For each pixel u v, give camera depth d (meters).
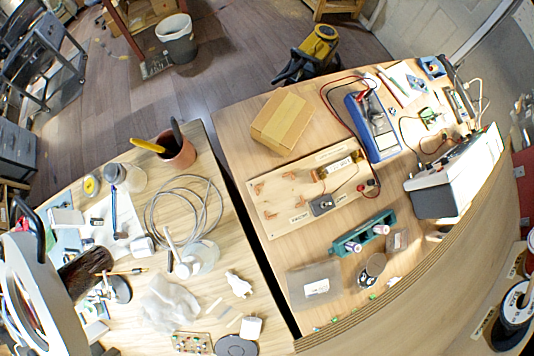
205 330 0.341
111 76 1.417
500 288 0.064
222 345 0.326
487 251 0.093
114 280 0.344
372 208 0.399
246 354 0.321
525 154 0.082
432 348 0.075
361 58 1.447
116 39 1.537
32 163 1.160
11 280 0.064
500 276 0.078
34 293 0.059
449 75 0.485
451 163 0.279
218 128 0.437
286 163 0.420
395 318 0.089
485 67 0.562
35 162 1.229
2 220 0.680
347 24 1.552
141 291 0.357
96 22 1.610
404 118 0.449
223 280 0.369
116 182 0.316
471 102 0.433
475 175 0.260
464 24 0.551
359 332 0.088
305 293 0.335
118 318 0.335
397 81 0.469
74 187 0.406
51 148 1.276
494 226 0.098
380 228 0.333
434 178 0.293
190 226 0.392
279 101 0.385
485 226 0.099
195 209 0.400
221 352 0.321
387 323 0.088
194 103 1.334
